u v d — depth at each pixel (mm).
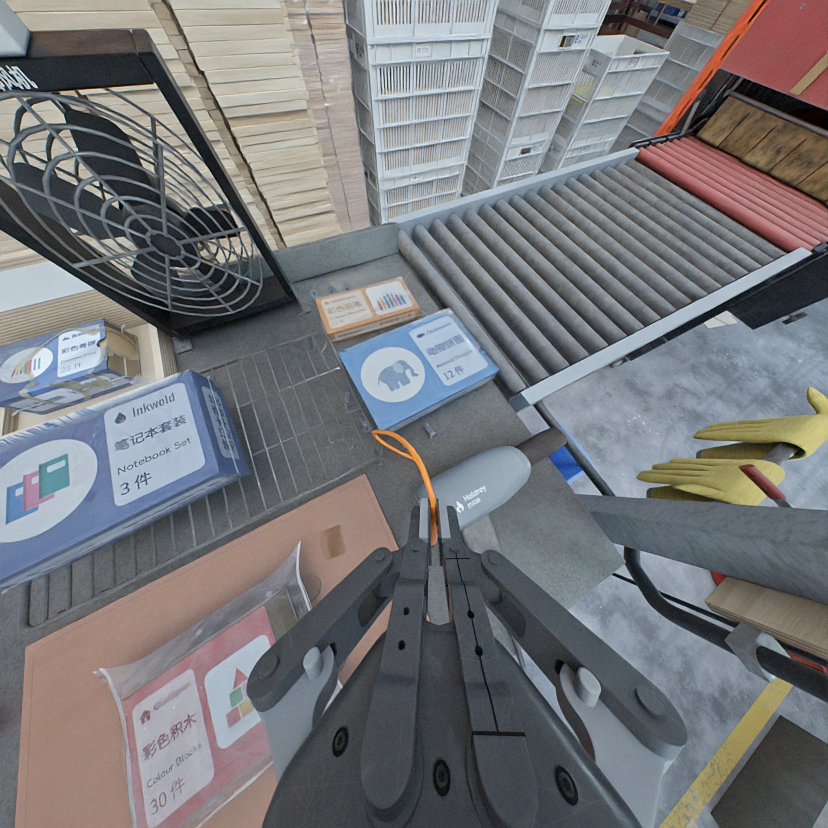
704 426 1181
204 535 269
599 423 1153
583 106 1380
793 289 547
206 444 226
